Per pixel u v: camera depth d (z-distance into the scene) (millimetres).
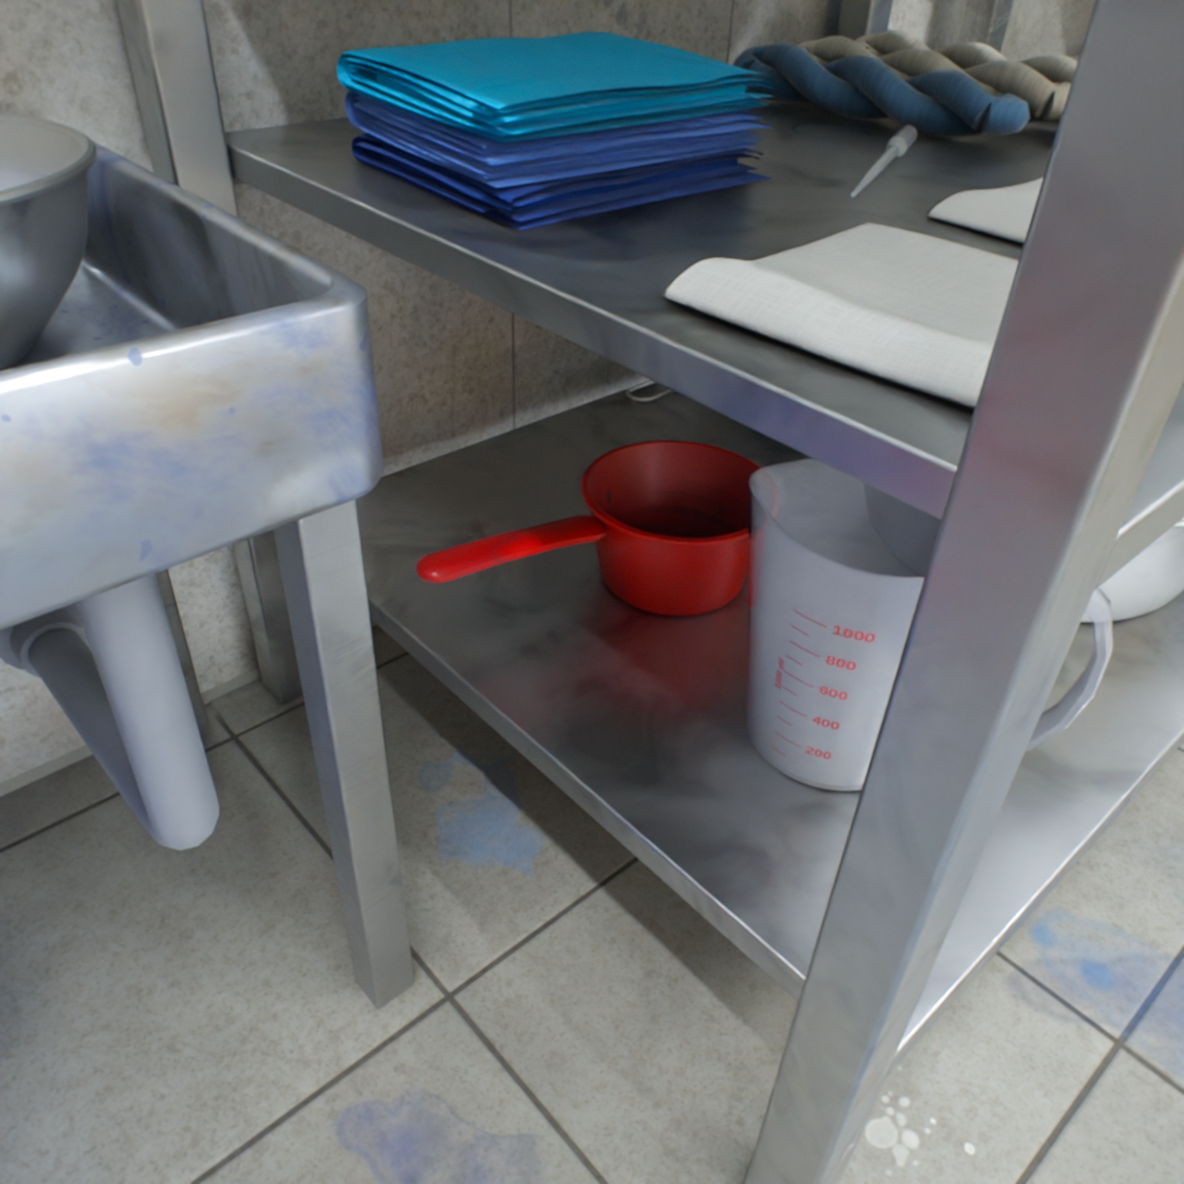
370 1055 596
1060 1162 561
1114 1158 564
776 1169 485
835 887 367
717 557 655
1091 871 728
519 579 722
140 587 437
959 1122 577
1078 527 244
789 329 372
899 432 322
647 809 551
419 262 485
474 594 705
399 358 810
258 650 821
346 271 741
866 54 763
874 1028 382
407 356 815
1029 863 532
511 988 634
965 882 356
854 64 708
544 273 432
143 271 521
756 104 567
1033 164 638
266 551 747
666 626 685
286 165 560
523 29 746
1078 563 256
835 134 687
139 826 726
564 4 760
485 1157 551
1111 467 236
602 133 514
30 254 411
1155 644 691
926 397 345
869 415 331
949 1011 633
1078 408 232
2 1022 602
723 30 881
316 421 371
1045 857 536
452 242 461
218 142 586
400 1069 589
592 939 665
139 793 558
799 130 692
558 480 840
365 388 382
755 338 382
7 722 725
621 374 1005
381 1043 603
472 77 494
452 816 745
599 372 981
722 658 659
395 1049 598
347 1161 546
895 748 317
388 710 834
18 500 311
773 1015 626
